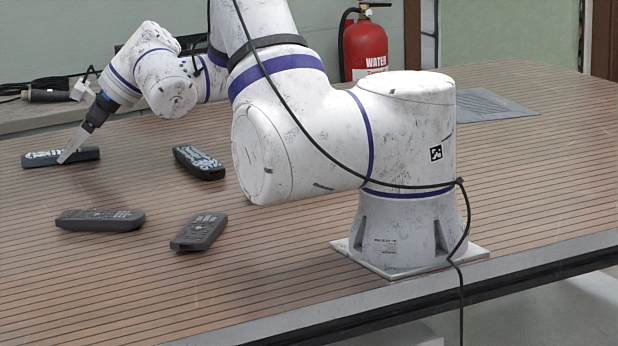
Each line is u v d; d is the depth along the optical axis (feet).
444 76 6.399
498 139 8.842
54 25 10.853
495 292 6.754
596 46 14.835
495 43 16.173
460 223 6.576
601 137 8.872
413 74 6.455
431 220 6.410
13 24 10.635
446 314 10.454
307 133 5.902
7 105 9.981
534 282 6.889
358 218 6.563
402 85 6.217
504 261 6.667
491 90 10.283
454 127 6.379
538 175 8.015
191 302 6.132
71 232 7.154
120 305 6.114
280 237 6.988
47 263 6.687
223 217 7.084
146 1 11.267
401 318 6.454
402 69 13.143
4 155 8.772
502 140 8.816
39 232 7.170
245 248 6.833
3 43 10.646
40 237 7.087
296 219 7.273
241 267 6.565
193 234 6.825
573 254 6.935
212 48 7.917
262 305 6.080
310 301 6.116
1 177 8.253
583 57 15.088
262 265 6.586
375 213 6.435
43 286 6.373
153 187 7.929
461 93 10.159
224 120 9.505
